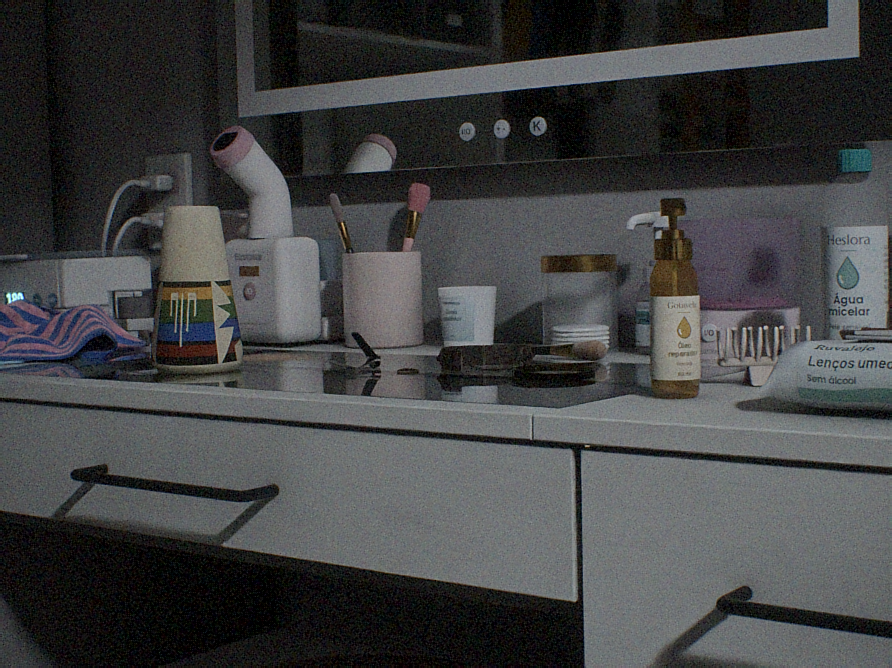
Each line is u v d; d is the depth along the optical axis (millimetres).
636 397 1022
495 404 1002
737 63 1331
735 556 867
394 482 1026
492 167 1553
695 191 1407
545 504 948
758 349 1068
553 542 947
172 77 1847
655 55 1383
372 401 1040
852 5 1261
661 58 1379
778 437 840
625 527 912
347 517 1056
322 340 1673
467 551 991
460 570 995
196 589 1670
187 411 1147
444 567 1004
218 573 1697
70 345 1504
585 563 933
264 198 1585
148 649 1614
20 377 1301
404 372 1245
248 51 1711
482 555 983
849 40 1265
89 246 1971
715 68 1345
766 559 854
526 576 962
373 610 1677
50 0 1987
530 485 955
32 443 1280
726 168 1386
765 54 1314
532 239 1528
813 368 888
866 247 1092
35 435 1276
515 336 1550
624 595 916
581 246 1491
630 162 1449
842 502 823
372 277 1517
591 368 1196
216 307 1299
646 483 901
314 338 1595
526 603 985
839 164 1108
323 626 1727
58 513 1264
